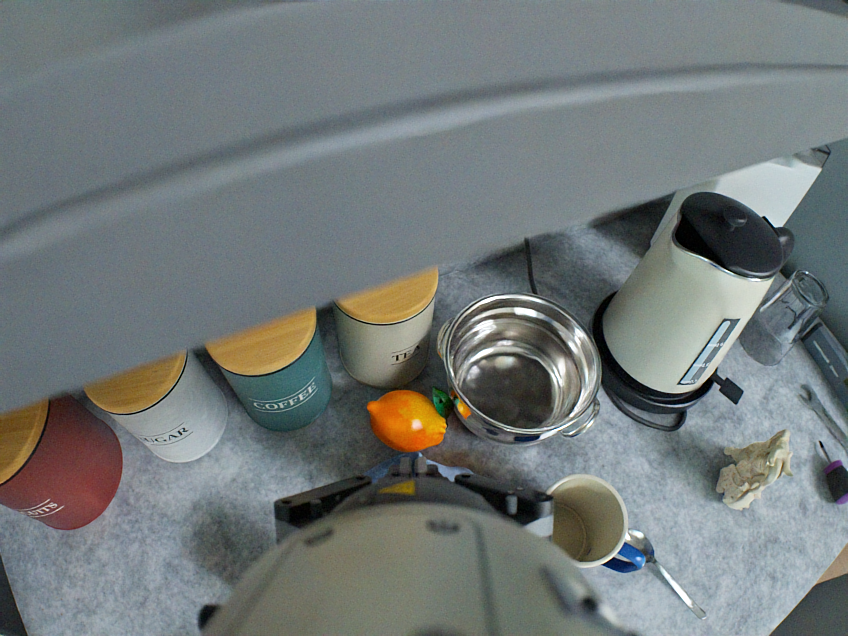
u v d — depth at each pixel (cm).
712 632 35.2
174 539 41.5
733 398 47.1
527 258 59.5
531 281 60.4
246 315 8.0
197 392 42.2
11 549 38.0
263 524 43.2
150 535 41.5
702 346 42.8
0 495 30.4
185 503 43.9
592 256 66.4
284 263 7.5
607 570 40.4
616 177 9.5
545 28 6.4
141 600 37.2
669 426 49.5
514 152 7.7
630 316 48.2
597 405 44.4
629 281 50.0
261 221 6.6
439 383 53.7
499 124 7.1
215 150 5.9
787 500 43.1
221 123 5.6
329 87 5.9
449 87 6.7
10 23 5.7
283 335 40.0
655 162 9.7
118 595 37.2
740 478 41.3
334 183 6.7
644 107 8.1
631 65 7.7
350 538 8.0
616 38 7.1
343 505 14.4
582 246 67.6
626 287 50.3
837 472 42.1
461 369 53.2
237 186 6.0
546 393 51.9
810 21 8.5
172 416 39.6
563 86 7.3
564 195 9.2
